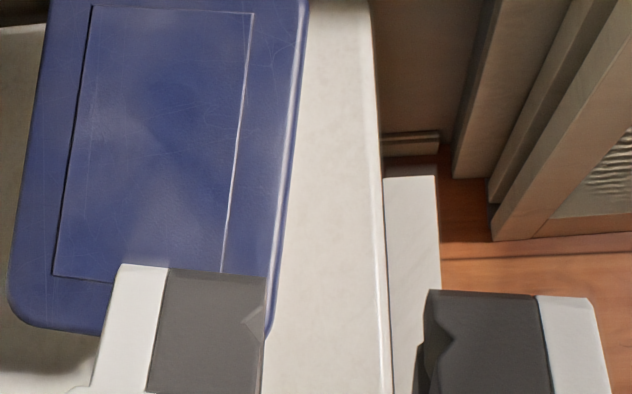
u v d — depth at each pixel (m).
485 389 0.089
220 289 0.100
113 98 0.520
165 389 0.092
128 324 0.098
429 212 0.714
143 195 0.506
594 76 0.690
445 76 1.145
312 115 0.596
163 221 0.500
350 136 0.588
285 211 0.491
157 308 0.099
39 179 0.524
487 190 1.424
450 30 0.999
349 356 0.565
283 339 0.577
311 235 0.583
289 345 0.575
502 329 0.093
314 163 0.590
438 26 0.988
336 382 0.564
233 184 0.496
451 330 0.094
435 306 0.096
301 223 0.586
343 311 0.570
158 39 0.519
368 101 0.590
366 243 0.574
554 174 0.970
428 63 1.100
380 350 0.562
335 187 0.585
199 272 0.103
